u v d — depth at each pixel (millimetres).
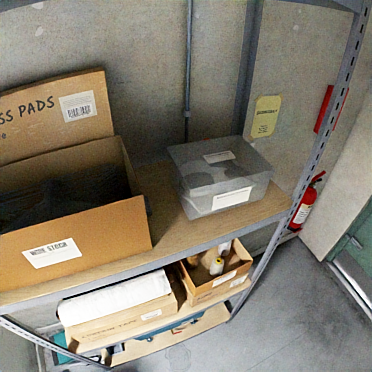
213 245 645
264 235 1877
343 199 1639
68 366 1275
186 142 875
